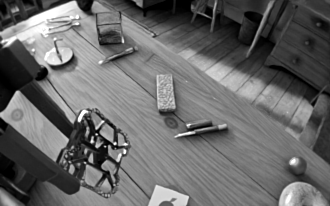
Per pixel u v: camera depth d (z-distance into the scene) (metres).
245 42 2.004
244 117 0.519
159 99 0.509
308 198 0.358
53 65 0.556
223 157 0.445
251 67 1.810
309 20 1.353
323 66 1.457
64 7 0.780
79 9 0.776
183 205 0.369
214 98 0.548
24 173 0.332
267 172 0.431
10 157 0.144
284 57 1.670
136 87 0.546
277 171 0.434
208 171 0.422
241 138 0.480
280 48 1.652
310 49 1.466
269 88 1.666
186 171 0.418
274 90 1.658
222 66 1.773
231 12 2.280
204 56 1.832
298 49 1.540
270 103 1.563
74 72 0.559
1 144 0.136
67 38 0.652
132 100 0.518
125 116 0.487
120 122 0.475
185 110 0.515
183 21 2.174
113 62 0.598
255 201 0.389
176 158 0.434
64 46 0.625
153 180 0.400
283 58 1.682
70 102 0.495
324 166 0.448
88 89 0.526
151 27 2.042
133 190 0.384
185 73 0.597
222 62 1.807
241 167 0.434
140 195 0.380
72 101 0.497
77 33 0.673
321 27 1.316
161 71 0.592
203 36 2.031
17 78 0.148
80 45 0.634
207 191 0.396
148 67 0.597
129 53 0.629
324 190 0.410
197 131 0.467
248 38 1.952
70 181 0.185
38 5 2.200
